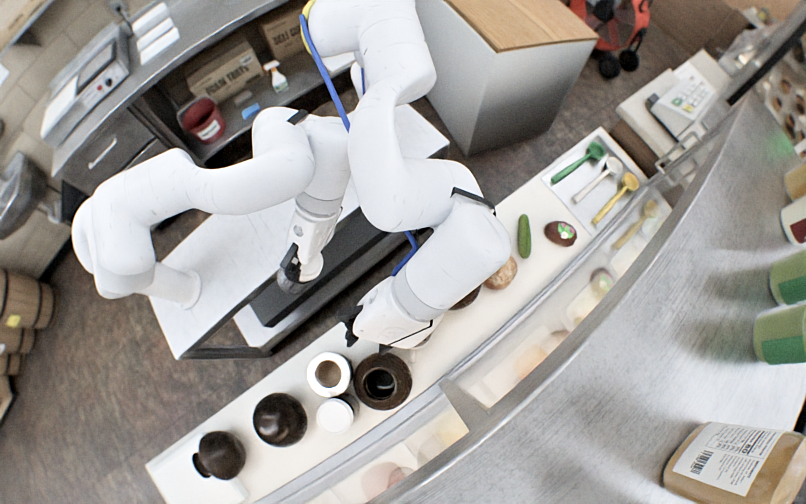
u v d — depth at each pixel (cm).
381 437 65.4
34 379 123.8
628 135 87.4
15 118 67.1
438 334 73.8
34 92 70.2
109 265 27.0
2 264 99.6
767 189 32.1
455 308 67.7
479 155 178.1
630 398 24.0
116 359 137.6
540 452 22.9
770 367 24.0
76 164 82.8
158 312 79.1
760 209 30.7
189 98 163.1
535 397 24.3
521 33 106.2
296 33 155.0
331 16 30.1
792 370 23.5
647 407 23.7
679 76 96.6
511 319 75.7
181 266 83.5
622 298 26.9
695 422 22.9
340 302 153.1
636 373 24.7
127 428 125.7
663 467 21.7
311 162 33.9
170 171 29.5
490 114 143.8
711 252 28.4
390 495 23.0
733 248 28.6
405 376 62.3
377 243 146.2
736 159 33.1
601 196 84.9
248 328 133.6
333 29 31.1
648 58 221.5
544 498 21.6
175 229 162.6
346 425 56.1
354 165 30.0
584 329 28.3
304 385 69.6
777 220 30.4
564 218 82.9
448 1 113.3
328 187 42.4
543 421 23.7
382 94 28.1
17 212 81.1
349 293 154.4
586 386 24.5
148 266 31.7
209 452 52.7
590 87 200.6
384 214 28.4
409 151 95.1
